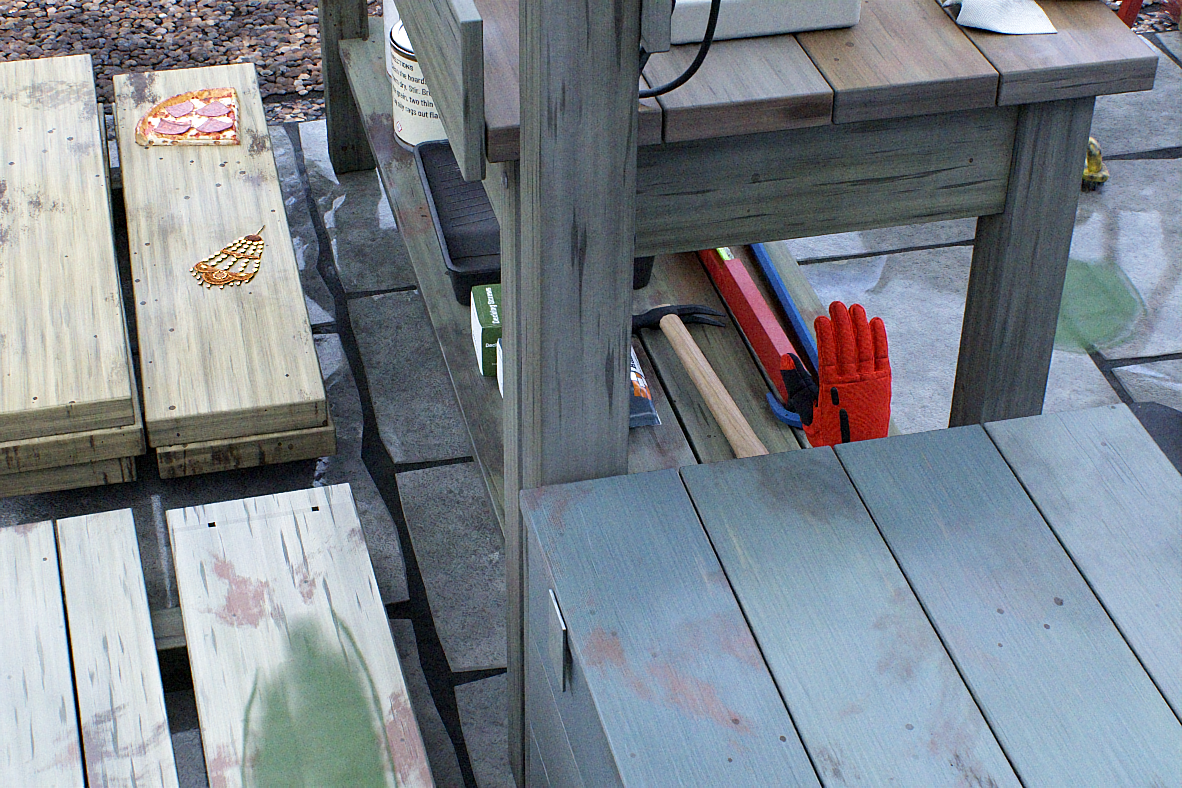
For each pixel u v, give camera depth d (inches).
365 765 85.38
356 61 126.10
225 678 89.47
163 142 123.66
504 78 71.84
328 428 104.15
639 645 64.69
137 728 87.04
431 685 95.88
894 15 76.29
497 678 96.10
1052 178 77.32
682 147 73.16
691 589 66.87
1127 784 60.18
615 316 68.96
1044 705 62.77
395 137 118.14
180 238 115.22
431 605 100.21
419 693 95.21
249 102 128.24
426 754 86.11
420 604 100.41
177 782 84.60
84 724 87.19
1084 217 130.46
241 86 129.95
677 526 69.44
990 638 65.16
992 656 64.49
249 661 90.34
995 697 63.02
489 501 92.43
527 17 63.82
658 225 74.80
